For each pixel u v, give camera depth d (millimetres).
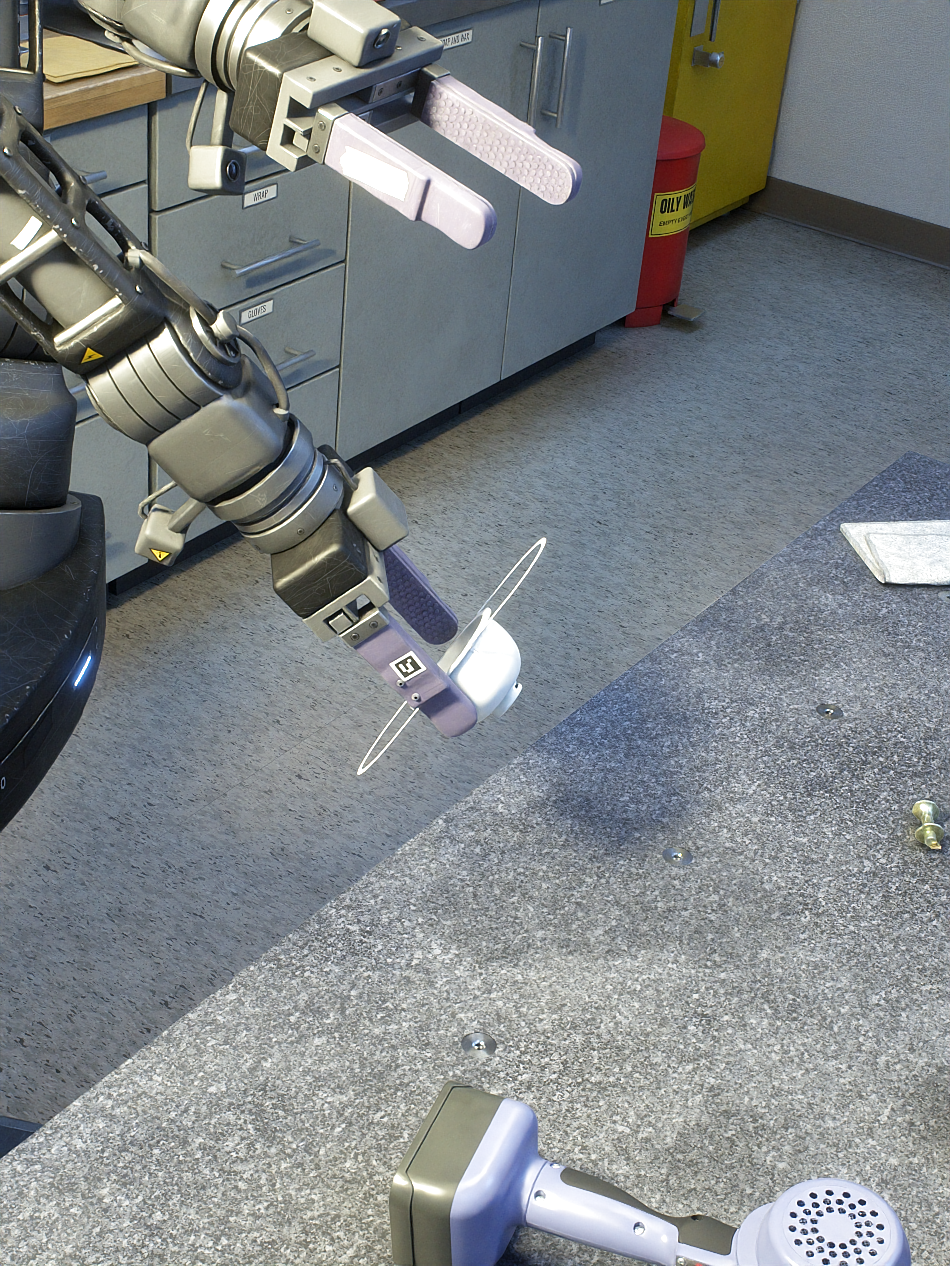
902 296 4661
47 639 1231
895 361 4309
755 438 3899
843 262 4827
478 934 1187
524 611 3236
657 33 3781
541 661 3107
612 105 3738
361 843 2664
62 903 2501
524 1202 944
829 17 4777
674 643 1501
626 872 1252
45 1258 951
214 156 1044
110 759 2777
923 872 1281
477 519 3498
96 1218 975
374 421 3448
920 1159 1060
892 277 4767
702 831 1297
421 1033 1109
